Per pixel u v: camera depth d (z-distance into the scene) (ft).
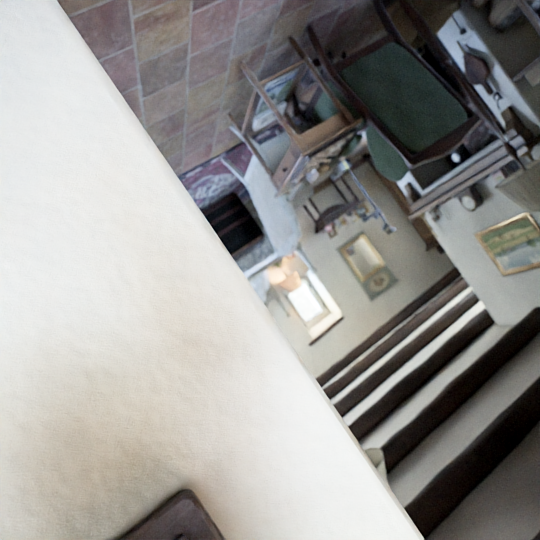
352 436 0.984
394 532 0.949
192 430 0.903
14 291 0.883
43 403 0.855
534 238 11.796
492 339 14.398
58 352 0.878
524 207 8.742
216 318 0.958
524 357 11.995
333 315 25.581
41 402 0.854
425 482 9.721
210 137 9.851
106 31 5.173
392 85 8.186
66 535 0.820
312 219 25.311
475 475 8.565
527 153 10.204
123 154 0.985
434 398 11.990
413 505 8.377
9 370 0.853
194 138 9.370
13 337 0.866
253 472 0.912
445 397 11.757
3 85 0.958
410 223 26.963
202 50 6.709
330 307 25.774
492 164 11.224
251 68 8.166
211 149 10.529
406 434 11.304
